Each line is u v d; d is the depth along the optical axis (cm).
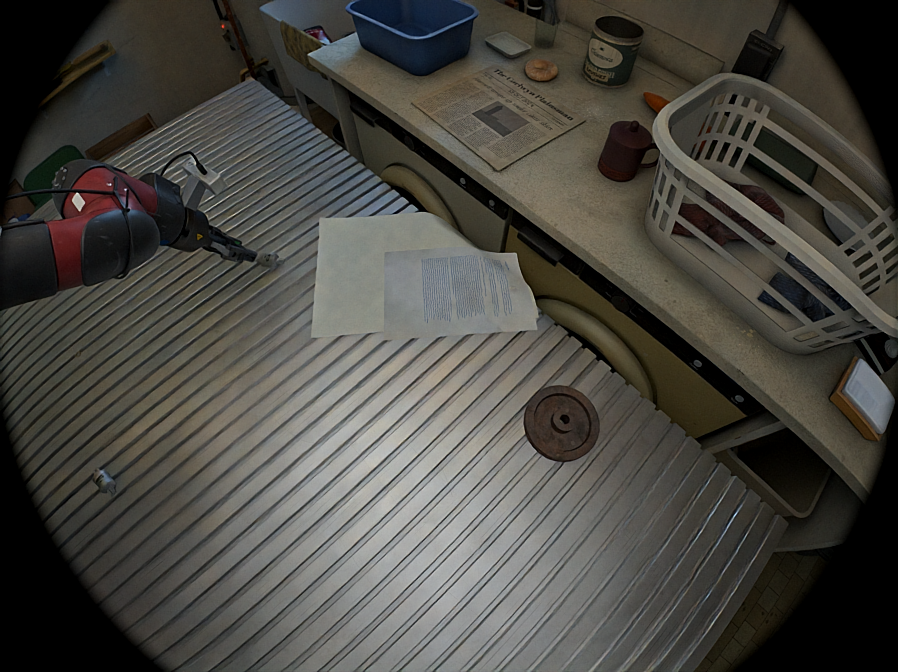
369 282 81.8
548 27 117.0
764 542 57.0
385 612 55.3
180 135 107.4
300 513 62.0
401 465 64.6
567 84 101.1
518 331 76.2
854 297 44.2
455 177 105.0
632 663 50.1
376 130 122.9
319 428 67.6
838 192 83.6
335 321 77.5
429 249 85.7
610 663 50.3
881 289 58.0
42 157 165.6
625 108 96.2
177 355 75.5
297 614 53.9
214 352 74.5
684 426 95.0
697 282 70.9
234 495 62.1
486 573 56.9
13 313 79.6
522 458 65.0
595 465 64.2
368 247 86.2
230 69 212.2
